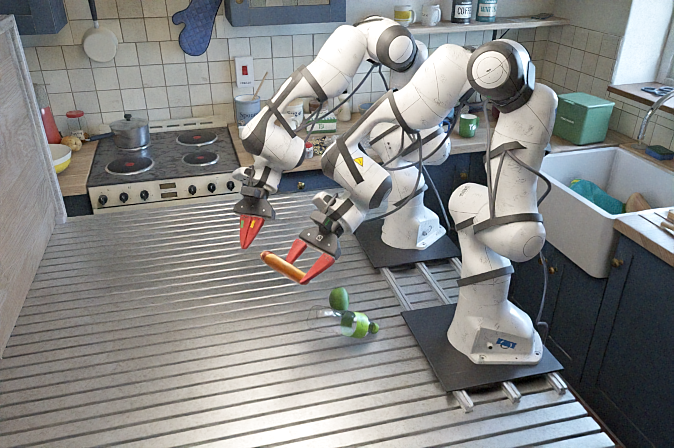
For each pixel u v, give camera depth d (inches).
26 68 69.67
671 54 103.31
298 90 56.43
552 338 95.35
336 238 52.67
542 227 44.74
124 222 78.61
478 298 50.04
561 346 93.19
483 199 47.73
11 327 57.59
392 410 47.89
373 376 51.48
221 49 104.53
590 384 86.78
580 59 112.28
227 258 69.91
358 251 71.23
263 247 72.26
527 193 44.88
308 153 93.74
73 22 96.33
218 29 102.81
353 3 107.36
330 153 51.39
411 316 57.66
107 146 100.29
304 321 58.67
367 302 61.57
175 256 70.69
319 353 54.28
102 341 56.25
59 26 88.95
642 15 100.35
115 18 97.82
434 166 101.85
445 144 62.71
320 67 56.14
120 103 104.26
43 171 75.41
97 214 80.85
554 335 94.68
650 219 74.24
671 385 71.86
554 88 121.06
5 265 57.94
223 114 110.18
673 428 72.53
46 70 98.73
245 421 46.93
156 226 77.51
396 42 54.54
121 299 62.39
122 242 73.64
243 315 59.65
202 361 53.41
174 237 74.96
